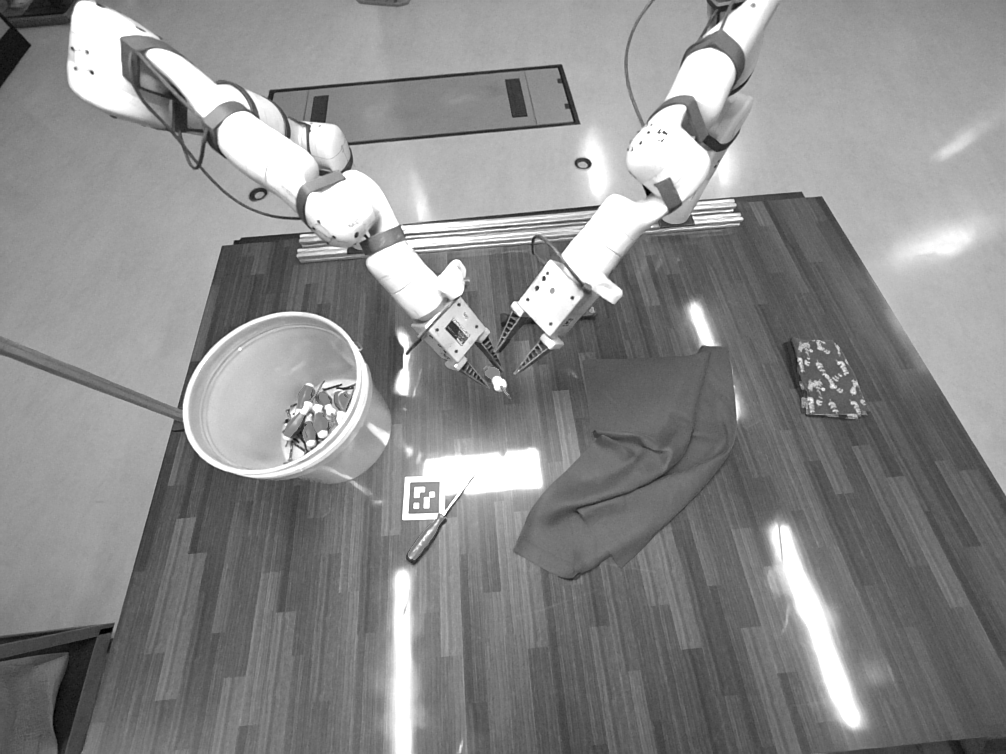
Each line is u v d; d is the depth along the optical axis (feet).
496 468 2.868
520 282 3.572
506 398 3.097
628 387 3.103
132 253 6.905
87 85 1.455
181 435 3.036
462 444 2.950
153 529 2.749
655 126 1.463
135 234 7.096
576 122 8.115
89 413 5.637
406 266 1.757
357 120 8.328
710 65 1.488
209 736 2.262
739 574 2.541
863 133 7.752
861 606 2.450
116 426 5.543
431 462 2.898
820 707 2.248
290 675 2.374
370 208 1.632
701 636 2.405
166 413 2.853
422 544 2.581
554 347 1.953
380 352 3.301
